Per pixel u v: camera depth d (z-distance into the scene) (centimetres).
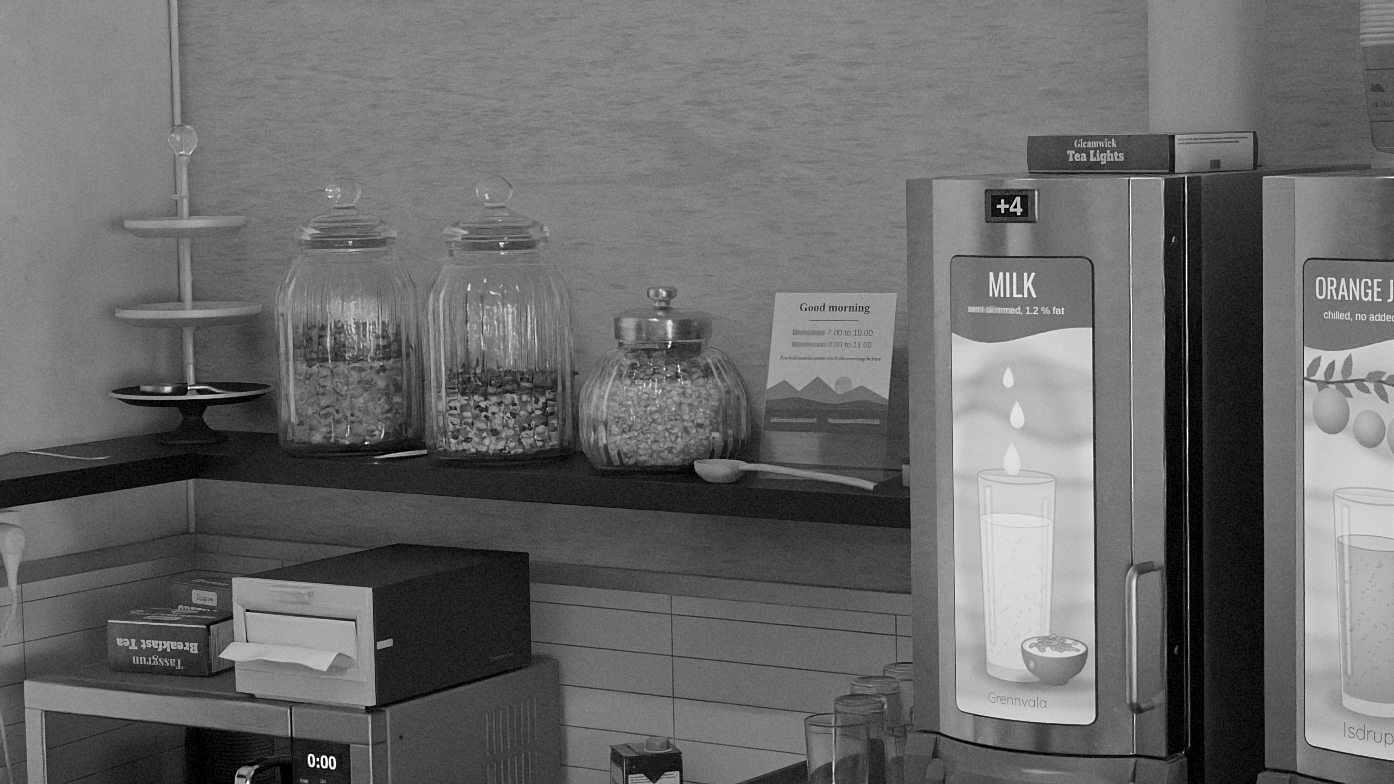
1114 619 262.8
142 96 385.2
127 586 384.9
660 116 347.7
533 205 359.3
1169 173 270.9
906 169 329.6
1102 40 314.9
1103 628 263.0
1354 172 260.8
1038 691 265.1
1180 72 289.9
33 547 372.8
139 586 386.7
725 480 323.0
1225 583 270.9
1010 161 322.2
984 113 323.5
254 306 373.6
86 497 379.7
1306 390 251.3
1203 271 265.1
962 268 266.7
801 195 337.7
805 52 335.8
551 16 355.4
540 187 358.5
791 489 317.1
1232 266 269.8
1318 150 302.3
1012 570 265.4
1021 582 265.0
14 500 342.1
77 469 349.9
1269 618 256.2
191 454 364.8
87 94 377.5
